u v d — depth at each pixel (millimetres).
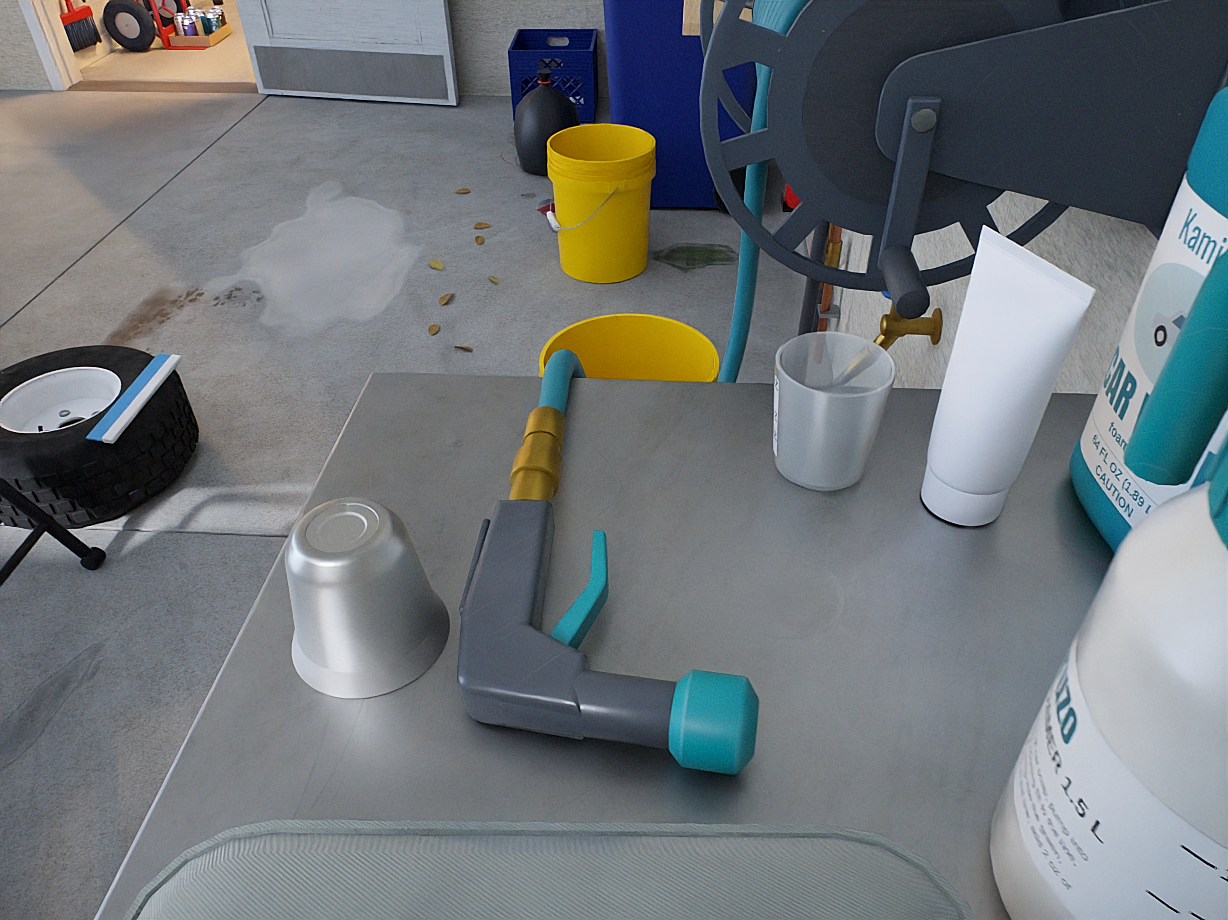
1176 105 664
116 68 4329
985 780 393
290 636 458
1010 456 478
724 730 372
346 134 3598
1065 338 426
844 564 494
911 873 319
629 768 399
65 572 1739
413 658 434
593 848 323
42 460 1710
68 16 4161
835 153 725
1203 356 312
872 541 508
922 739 409
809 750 405
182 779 397
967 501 503
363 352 2342
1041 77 658
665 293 2570
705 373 1572
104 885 1267
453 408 611
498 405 613
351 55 3767
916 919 301
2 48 3975
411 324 2449
